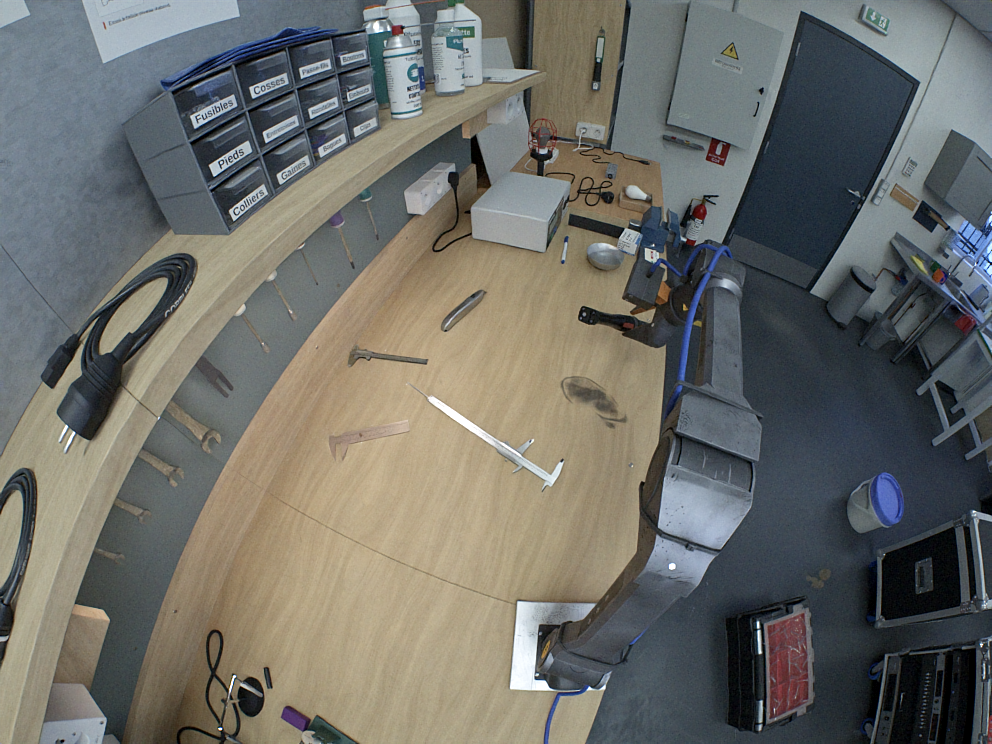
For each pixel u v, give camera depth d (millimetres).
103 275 222
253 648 414
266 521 558
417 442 668
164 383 178
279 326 570
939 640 702
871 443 1577
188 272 234
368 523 575
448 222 1097
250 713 328
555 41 1180
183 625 361
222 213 256
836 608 1057
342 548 545
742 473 239
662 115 1879
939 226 1252
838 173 1559
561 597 511
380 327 836
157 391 173
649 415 705
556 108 1484
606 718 944
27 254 116
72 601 86
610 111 1411
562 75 1324
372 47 402
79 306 198
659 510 241
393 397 724
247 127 230
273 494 591
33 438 126
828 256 2089
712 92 1511
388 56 357
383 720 376
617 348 805
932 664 455
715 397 267
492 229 984
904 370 1955
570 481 628
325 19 345
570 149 1562
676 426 262
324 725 349
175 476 386
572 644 311
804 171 1704
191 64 205
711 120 1666
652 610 250
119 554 251
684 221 2404
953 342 1512
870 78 905
